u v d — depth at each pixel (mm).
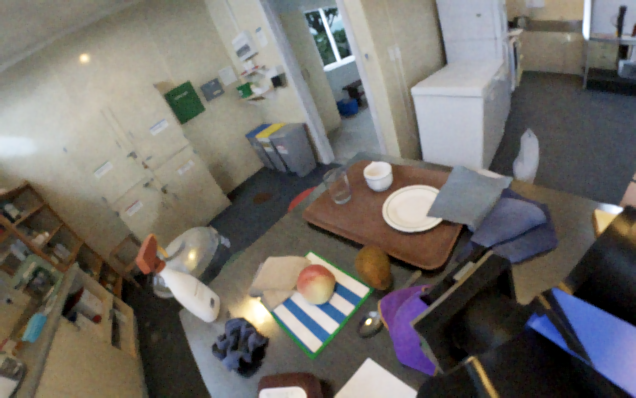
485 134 1506
